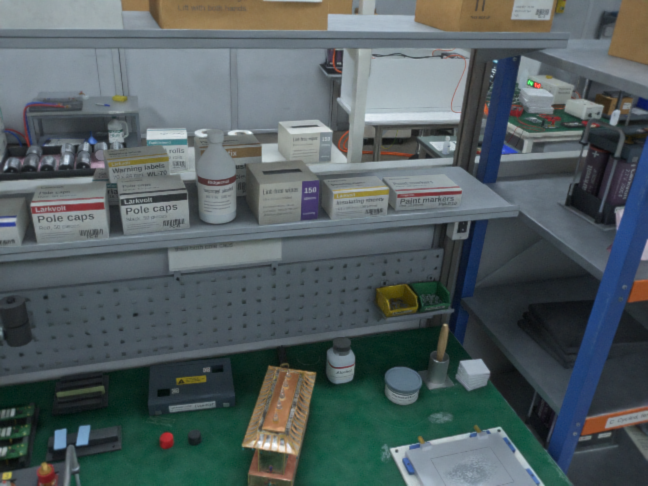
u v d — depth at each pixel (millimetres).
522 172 1655
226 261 1456
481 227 1640
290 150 1611
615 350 1495
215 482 1221
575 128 3936
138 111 4958
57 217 1040
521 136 3924
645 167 1060
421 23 1192
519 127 3890
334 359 1476
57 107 4890
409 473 1248
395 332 1710
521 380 1980
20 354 1477
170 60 5367
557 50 1330
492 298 1748
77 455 1257
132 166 1188
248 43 940
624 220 1117
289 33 951
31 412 1334
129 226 1094
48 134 5357
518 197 1501
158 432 1332
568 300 1759
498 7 1064
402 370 1491
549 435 1686
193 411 1394
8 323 1003
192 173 1426
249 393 1457
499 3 1061
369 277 1614
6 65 5016
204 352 1632
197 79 5510
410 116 3954
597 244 1289
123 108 4975
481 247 1674
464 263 1704
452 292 1789
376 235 1614
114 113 4921
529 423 1793
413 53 4259
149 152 1220
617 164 1319
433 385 1513
